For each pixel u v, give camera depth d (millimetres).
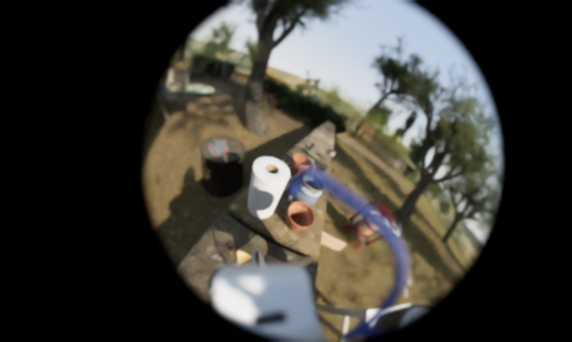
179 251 251
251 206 340
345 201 51
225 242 225
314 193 474
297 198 487
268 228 360
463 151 1314
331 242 1013
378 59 9065
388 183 4849
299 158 743
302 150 1094
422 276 1016
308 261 329
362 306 521
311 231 454
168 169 513
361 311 195
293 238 383
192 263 107
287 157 830
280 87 4331
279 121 3497
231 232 262
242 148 964
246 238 281
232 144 912
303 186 471
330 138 2148
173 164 589
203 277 102
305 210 448
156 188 324
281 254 305
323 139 1804
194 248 141
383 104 15531
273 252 296
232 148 876
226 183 831
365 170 4312
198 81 2428
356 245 1208
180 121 936
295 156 718
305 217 444
